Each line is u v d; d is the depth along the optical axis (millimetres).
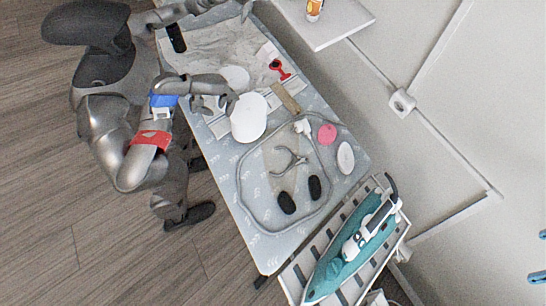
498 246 785
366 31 908
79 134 591
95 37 568
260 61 1039
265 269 628
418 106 841
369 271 692
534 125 592
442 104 766
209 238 1251
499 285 834
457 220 860
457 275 976
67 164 1298
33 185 1213
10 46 1613
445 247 974
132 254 1147
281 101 940
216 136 801
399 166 1022
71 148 1346
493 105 650
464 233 875
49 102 1462
